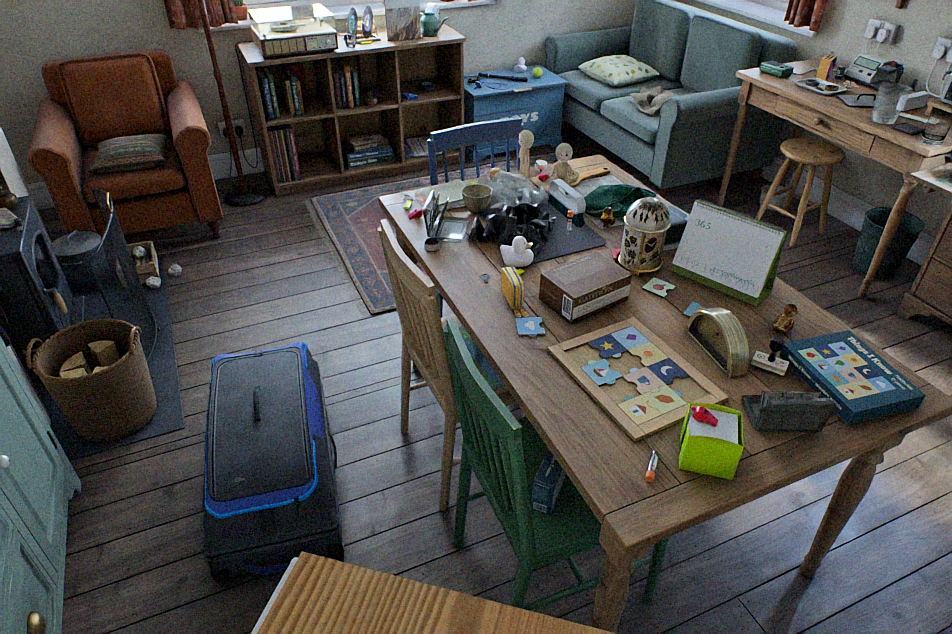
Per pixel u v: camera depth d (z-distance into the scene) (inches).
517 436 50.01
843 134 117.19
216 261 131.60
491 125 98.76
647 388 59.63
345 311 118.60
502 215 79.27
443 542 81.11
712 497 50.69
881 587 76.64
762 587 76.57
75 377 85.21
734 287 70.60
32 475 71.79
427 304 65.03
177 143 122.72
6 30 129.05
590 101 162.36
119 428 92.67
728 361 60.84
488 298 71.38
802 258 133.50
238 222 144.17
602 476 52.26
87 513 84.22
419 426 96.45
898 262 125.15
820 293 123.76
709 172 149.64
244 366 85.48
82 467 90.16
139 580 76.91
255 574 77.59
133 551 79.94
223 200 152.31
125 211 126.44
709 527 82.99
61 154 116.11
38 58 133.64
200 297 121.89
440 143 96.34
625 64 166.49
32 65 133.87
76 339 94.71
